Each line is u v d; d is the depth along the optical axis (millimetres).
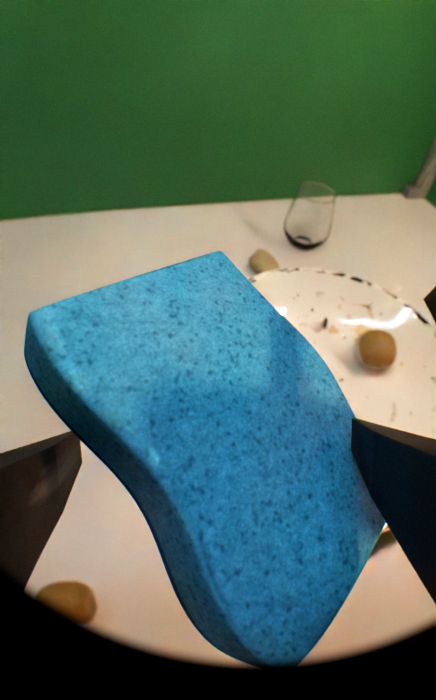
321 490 86
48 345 71
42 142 506
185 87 524
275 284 475
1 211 556
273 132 628
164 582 260
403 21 549
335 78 590
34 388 367
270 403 93
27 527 62
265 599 63
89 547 269
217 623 60
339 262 611
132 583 255
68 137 516
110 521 288
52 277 491
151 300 91
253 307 110
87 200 600
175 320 92
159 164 600
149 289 93
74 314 77
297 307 476
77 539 272
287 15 494
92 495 301
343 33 537
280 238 639
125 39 450
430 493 63
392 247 670
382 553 297
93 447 81
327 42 541
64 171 550
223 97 555
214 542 66
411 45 585
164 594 253
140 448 69
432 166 779
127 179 599
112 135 538
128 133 545
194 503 68
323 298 487
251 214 685
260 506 75
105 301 84
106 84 483
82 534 276
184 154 602
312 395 103
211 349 93
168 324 90
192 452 74
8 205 554
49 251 529
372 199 804
